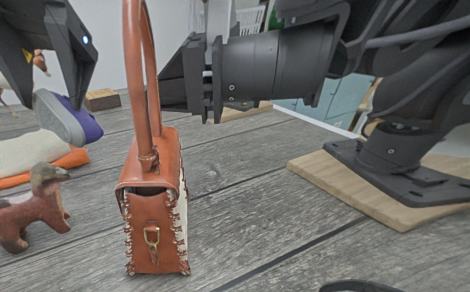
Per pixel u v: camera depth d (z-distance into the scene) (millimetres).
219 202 385
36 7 314
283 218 352
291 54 236
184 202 355
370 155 382
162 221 235
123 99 792
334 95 1545
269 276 281
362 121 1795
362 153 396
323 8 215
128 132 598
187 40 260
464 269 287
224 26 243
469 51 289
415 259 295
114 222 358
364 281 235
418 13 245
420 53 268
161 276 285
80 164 476
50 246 327
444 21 257
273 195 393
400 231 323
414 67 320
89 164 487
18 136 597
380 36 256
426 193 342
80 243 329
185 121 640
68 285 281
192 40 272
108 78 848
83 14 735
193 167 468
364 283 234
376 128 372
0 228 294
